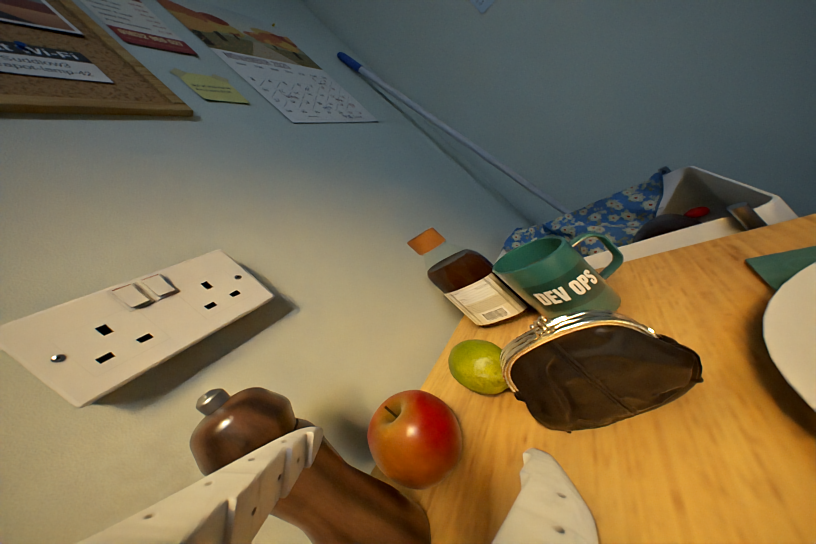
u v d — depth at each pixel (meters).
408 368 0.343
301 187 0.416
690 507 0.113
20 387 0.172
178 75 0.398
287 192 0.393
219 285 0.242
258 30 0.617
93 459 0.172
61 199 0.238
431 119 0.779
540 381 0.159
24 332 0.165
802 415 0.119
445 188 0.723
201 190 0.318
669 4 0.566
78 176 0.255
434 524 0.165
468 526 0.154
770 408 0.127
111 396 0.191
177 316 0.213
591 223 0.554
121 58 0.347
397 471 0.176
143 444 0.187
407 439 0.180
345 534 0.140
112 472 0.174
